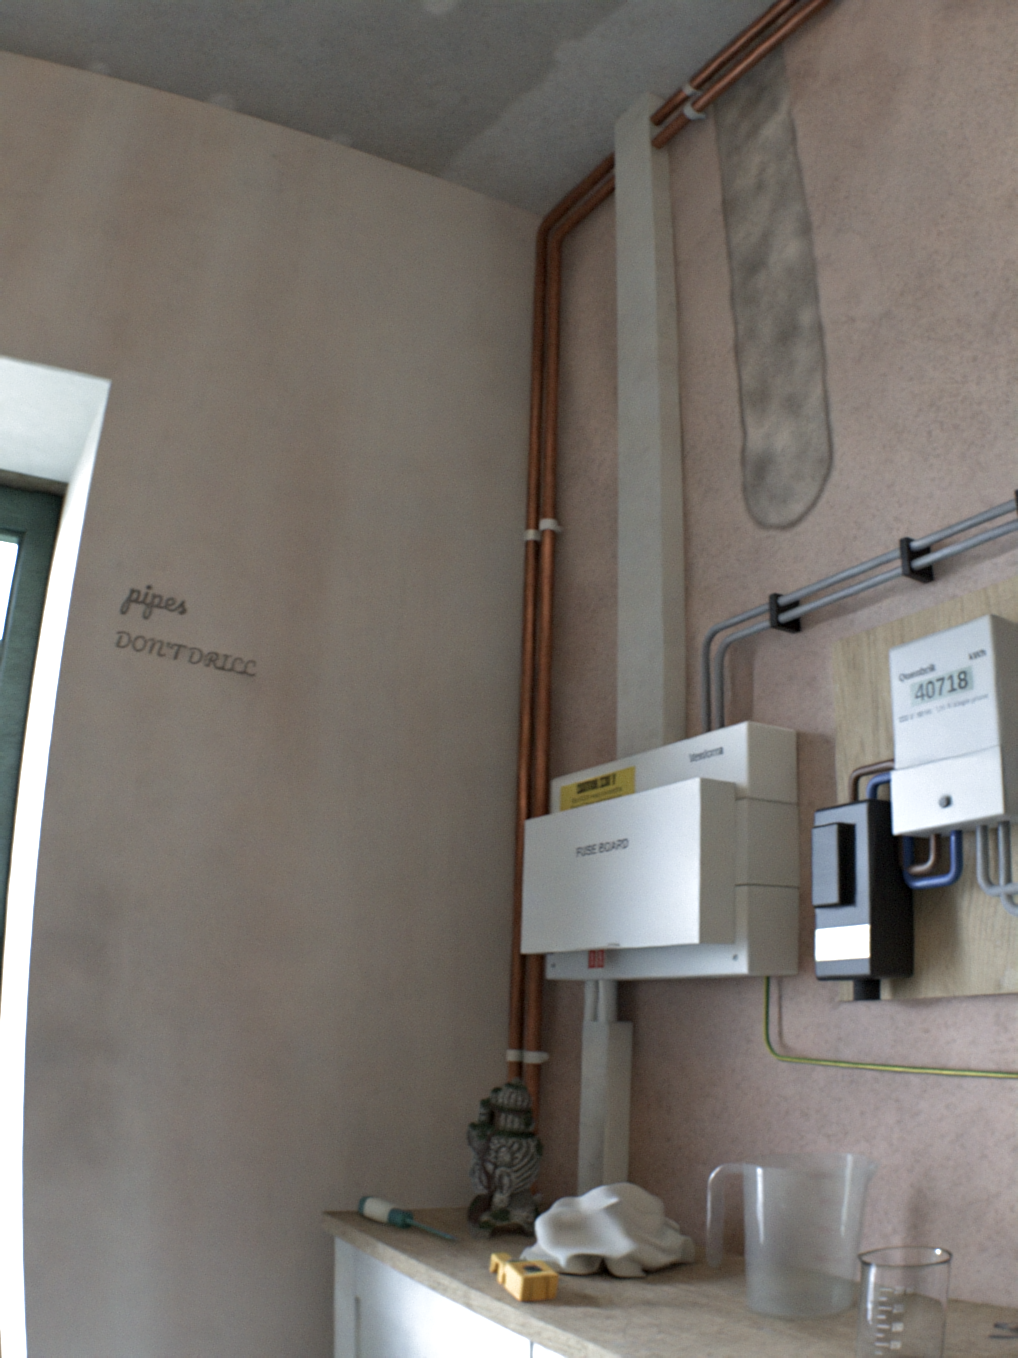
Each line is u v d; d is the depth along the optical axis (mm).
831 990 1115
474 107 1756
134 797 1431
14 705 1798
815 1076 1108
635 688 1460
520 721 1714
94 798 1402
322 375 1724
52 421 1655
